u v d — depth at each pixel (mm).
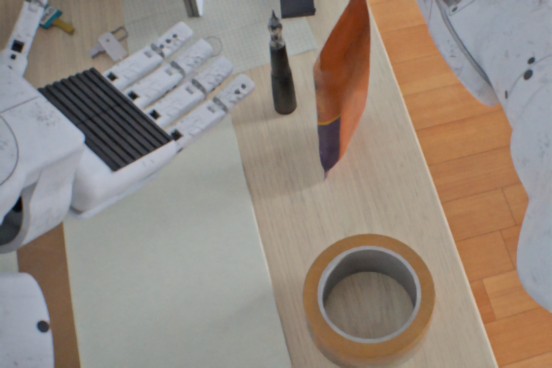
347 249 684
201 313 703
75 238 731
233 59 823
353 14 623
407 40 1747
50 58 823
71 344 687
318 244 737
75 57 823
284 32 838
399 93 810
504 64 543
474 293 1502
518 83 524
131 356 684
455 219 1566
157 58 559
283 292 717
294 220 747
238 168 766
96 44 825
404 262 679
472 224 1562
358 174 769
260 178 765
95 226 737
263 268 723
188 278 717
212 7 852
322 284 670
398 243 687
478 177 1606
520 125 505
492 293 1502
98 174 453
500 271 1521
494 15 576
